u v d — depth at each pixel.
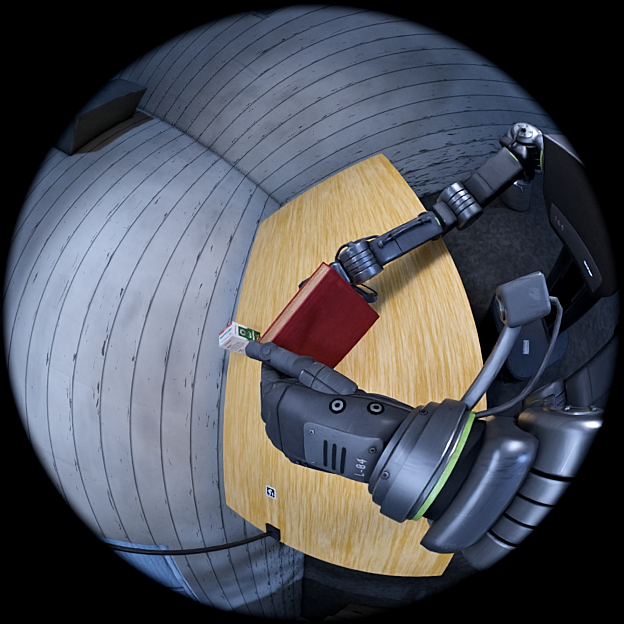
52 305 0.189
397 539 0.161
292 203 0.964
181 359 0.683
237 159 1.081
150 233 0.626
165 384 0.590
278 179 1.292
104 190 0.361
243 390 0.637
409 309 0.392
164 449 0.473
